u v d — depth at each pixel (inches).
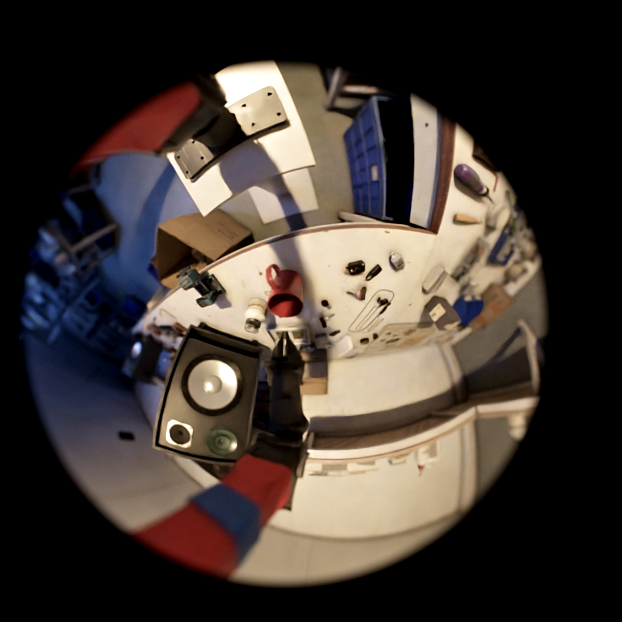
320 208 23.60
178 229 12.67
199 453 8.82
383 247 7.05
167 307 17.33
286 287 8.92
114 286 43.05
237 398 16.90
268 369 8.03
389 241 6.41
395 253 6.62
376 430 16.18
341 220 25.43
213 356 18.41
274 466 2.75
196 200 4.52
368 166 6.93
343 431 19.70
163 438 7.15
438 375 15.40
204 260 28.02
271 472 2.38
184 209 20.57
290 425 4.94
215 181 3.67
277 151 2.39
